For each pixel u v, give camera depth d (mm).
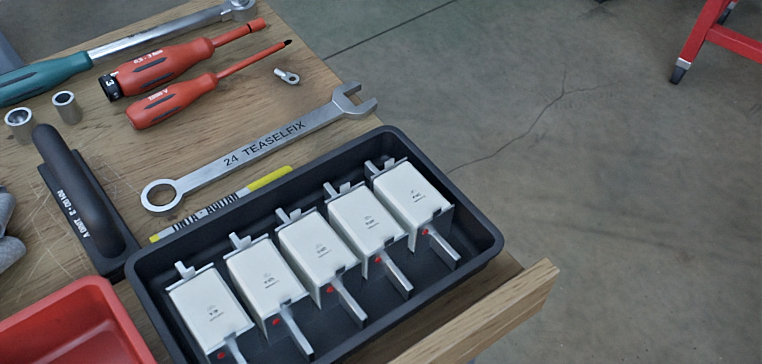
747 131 1789
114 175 650
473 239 596
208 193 638
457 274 542
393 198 576
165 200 632
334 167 627
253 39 773
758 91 1882
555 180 1677
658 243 1567
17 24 2013
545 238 1571
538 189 1659
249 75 737
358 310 537
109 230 539
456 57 1950
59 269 586
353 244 560
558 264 1529
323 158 614
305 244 545
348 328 551
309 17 2051
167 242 557
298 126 681
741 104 1850
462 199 588
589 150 1739
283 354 537
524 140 1757
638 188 1666
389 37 1999
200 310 508
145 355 475
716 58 1964
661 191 1661
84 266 588
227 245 597
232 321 503
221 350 496
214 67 744
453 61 1939
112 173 651
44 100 710
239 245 539
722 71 1930
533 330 1429
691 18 2075
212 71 740
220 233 589
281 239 553
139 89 699
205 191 639
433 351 501
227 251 594
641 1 2123
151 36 745
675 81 1862
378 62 1932
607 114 1819
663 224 1600
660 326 1438
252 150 661
